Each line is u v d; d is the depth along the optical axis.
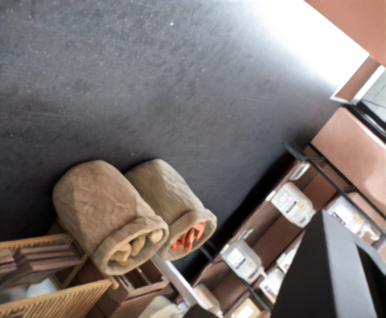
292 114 3.724
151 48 2.215
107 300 2.486
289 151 4.222
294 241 4.029
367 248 0.068
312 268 0.052
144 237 2.479
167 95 2.541
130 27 2.042
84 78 2.075
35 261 2.244
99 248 2.241
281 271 4.422
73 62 1.973
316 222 0.065
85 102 2.182
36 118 2.053
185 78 2.539
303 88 3.533
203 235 2.880
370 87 4.454
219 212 4.151
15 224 2.459
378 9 1.309
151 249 2.520
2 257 2.140
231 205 4.218
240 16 2.470
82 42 1.930
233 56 2.679
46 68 1.903
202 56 2.501
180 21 2.213
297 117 3.826
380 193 4.106
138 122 2.541
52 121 2.128
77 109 2.179
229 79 2.815
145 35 2.132
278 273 4.154
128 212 2.322
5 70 1.780
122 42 2.073
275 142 3.885
